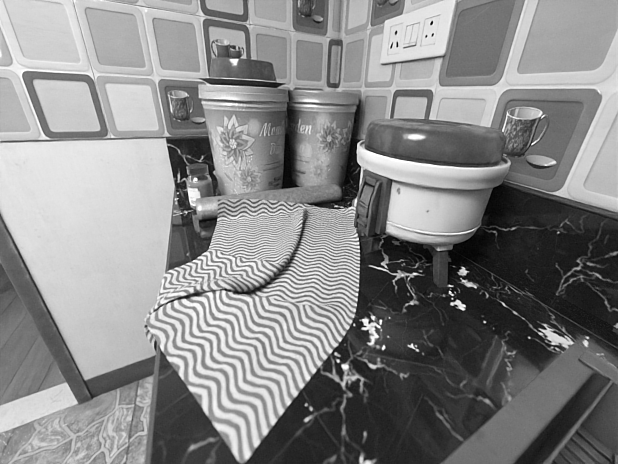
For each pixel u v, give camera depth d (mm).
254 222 622
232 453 223
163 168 823
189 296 365
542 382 290
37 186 696
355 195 829
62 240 767
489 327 361
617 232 356
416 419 253
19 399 981
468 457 226
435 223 390
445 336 344
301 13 841
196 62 757
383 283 438
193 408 253
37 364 1109
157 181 828
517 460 236
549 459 224
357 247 528
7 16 566
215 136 668
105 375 988
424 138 355
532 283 455
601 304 381
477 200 382
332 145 791
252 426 241
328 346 321
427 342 334
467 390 280
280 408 255
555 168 419
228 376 282
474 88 519
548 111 417
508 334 351
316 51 909
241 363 296
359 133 894
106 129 716
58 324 846
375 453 227
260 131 657
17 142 648
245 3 760
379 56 753
